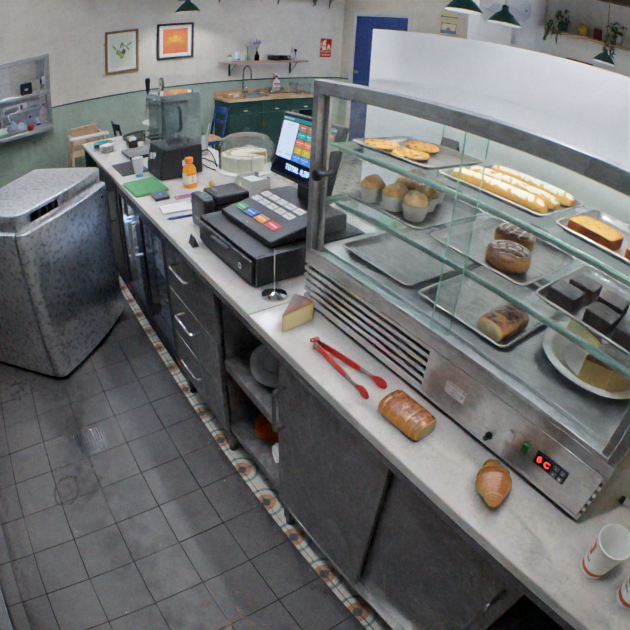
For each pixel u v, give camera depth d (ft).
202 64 16.219
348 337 3.985
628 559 2.142
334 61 19.520
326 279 3.991
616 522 2.393
